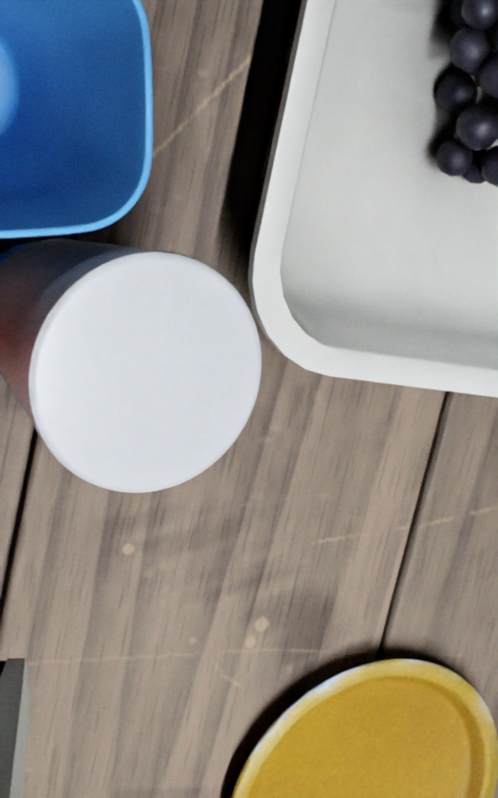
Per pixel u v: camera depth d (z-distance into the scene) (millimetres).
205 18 396
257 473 451
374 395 463
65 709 444
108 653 445
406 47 424
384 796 512
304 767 490
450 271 457
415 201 442
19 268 340
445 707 513
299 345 397
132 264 292
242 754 483
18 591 424
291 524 463
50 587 428
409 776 515
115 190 305
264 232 381
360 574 483
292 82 371
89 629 439
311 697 473
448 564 500
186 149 405
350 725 494
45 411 293
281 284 425
